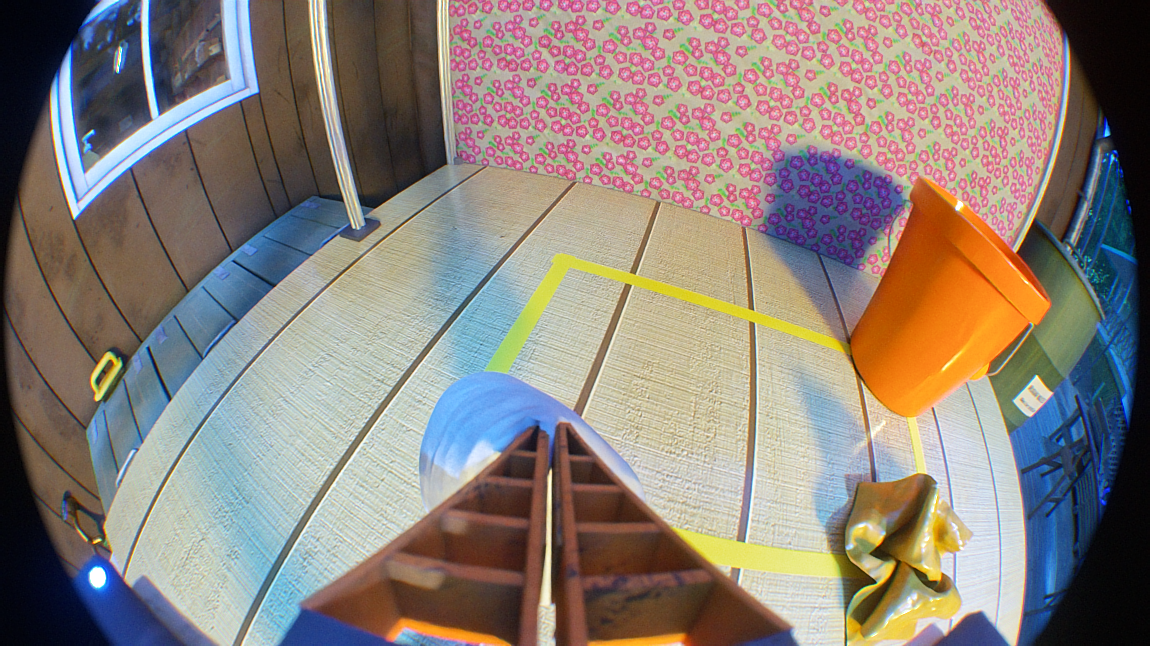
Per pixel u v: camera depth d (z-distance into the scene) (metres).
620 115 0.598
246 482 0.228
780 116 0.484
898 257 0.315
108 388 0.297
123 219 0.320
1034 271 0.372
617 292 0.474
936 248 0.237
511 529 0.054
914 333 0.284
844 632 0.160
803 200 0.566
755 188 0.594
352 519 0.235
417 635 0.175
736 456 0.309
